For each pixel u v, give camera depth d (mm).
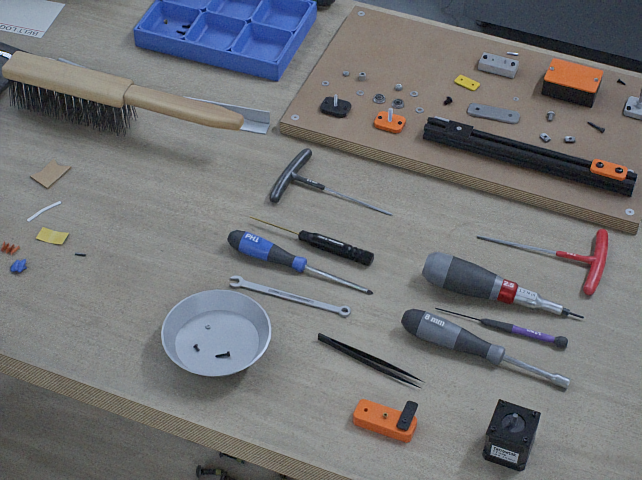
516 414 1160
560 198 1407
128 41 1618
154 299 1322
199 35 1618
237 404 1231
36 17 1650
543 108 1511
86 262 1356
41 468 1851
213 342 1267
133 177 1447
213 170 1457
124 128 1489
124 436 1891
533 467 1186
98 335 1288
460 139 1448
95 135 1495
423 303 1323
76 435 1891
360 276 1348
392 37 1602
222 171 1456
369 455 1193
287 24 1639
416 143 1466
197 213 1409
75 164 1461
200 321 1285
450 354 1277
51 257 1361
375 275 1349
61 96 1487
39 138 1490
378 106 1510
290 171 1438
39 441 1883
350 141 1467
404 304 1321
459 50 1585
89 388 1249
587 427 1218
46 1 1674
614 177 1398
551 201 1409
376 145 1463
